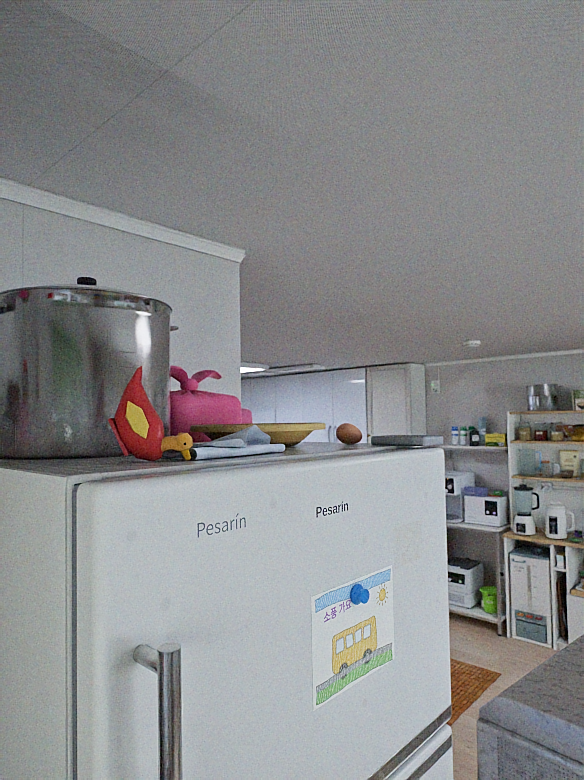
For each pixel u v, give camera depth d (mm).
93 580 491
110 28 695
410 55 758
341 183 1171
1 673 645
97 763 482
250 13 674
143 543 521
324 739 708
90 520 495
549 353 4378
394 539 855
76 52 739
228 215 1343
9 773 621
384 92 844
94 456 805
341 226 1435
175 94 840
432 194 1237
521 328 3182
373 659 797
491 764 1494
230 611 599
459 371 4937
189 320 1489
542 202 1294
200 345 1513
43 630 561
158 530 535
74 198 1223
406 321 2883
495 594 4291
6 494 644
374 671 798
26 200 1166
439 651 948
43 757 555
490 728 1499
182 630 550
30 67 768
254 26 697
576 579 3992
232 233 1474
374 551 812
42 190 1174
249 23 691
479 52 754
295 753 666
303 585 690
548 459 4355
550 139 997
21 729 598
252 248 1606
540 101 875
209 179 1140
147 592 522
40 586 569
